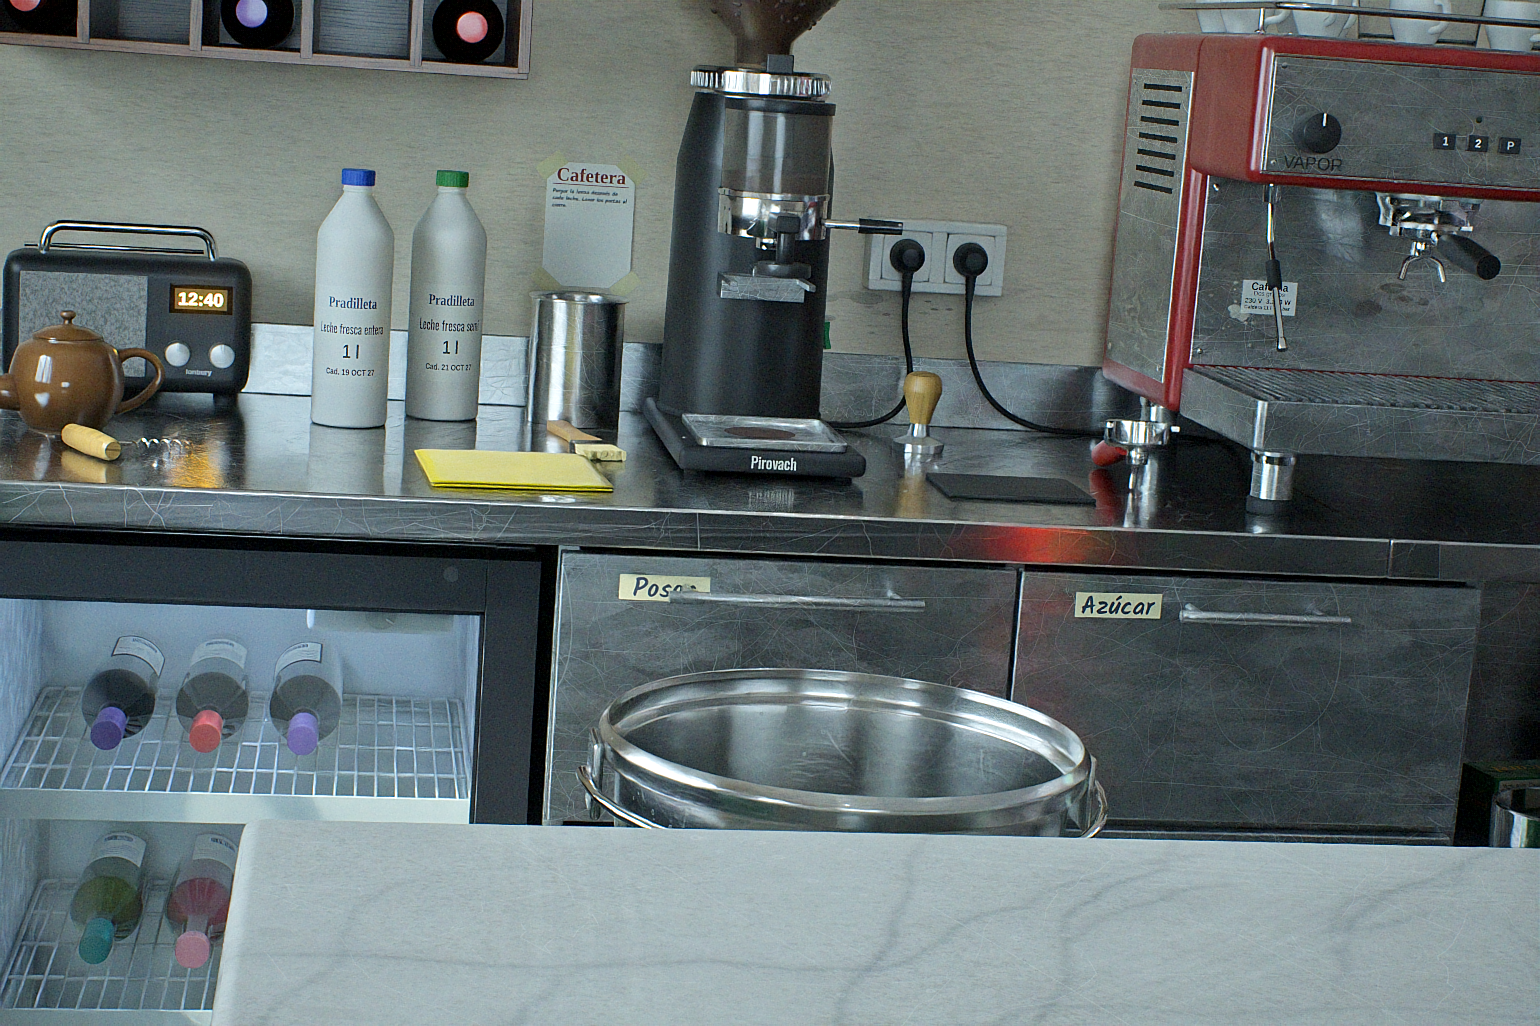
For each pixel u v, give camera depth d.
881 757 1.082
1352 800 2.564
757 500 2.458
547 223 2.938
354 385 2.703
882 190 2.990
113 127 2.850
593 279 2.957
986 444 2.924
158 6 2.822
